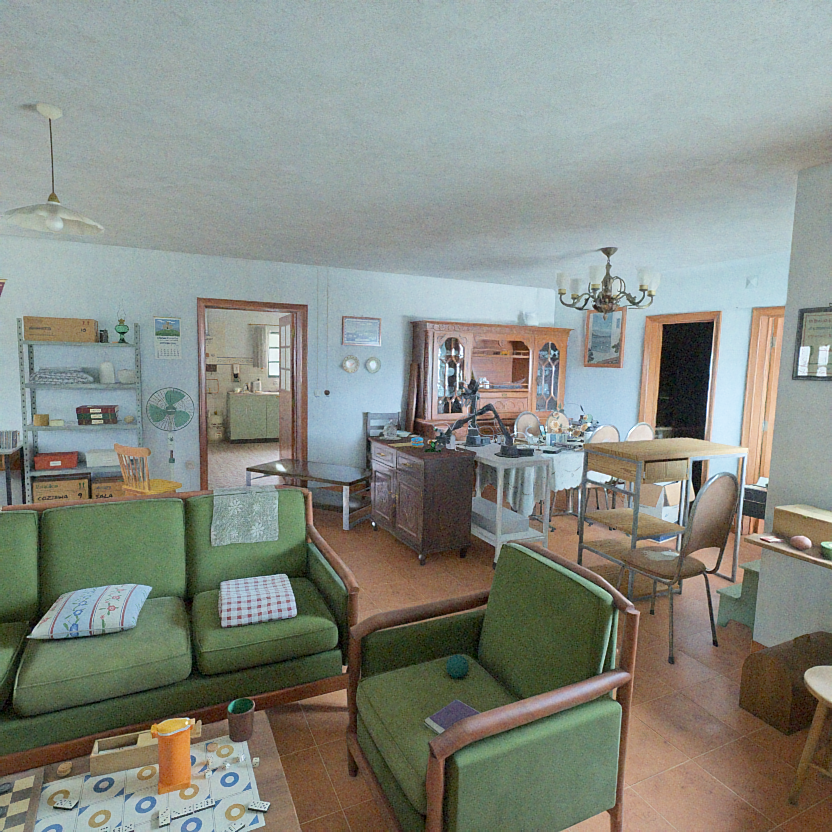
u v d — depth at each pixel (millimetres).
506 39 1621
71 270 4829
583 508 3825
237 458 8003
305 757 2080
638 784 1988
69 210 2151
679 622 3247
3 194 3389
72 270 4832
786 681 2268
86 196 3388
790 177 2736
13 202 3569
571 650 1672
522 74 1817
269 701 2175
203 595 2490
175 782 1351
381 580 3751
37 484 4571
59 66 1840
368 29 1589
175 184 3101
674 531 3545
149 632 2135
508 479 4675
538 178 2845
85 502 2498
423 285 6339
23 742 1828
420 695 1778
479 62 1750
